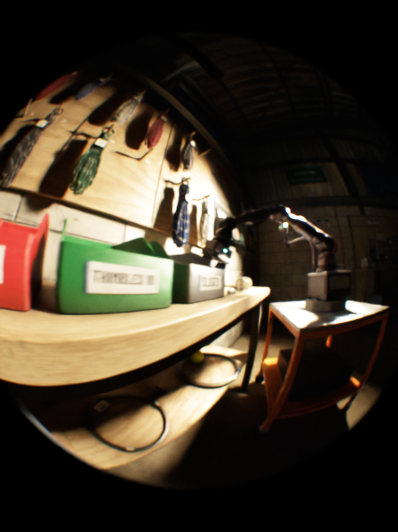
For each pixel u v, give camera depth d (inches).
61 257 3.51
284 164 103.75
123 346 3.33
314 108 51.85
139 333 3.86
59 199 11.64
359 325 8.66
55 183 10.41
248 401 21.02
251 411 17.30
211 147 50.57
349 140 46.50
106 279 4.91
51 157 8.61
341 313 13.08
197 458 5.71
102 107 11.90
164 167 27.02
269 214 20.82
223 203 54.69
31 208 8.51
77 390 2.62
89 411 6.60
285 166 103.38
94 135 13.19
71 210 13.66
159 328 4.53
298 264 88.62
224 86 62.40
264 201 115.92
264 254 105.48
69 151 10.70
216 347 33.32
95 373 2.40
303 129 82.88
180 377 19.96
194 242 35.09
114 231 19.51
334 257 18.10
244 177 129.18
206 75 49.71
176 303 9.19
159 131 21.04
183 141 32.83
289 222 21.65
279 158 107.82
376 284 41.38
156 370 6.24
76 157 11.99
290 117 83.05
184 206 27.54
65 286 3.56
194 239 35.15
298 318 16.00
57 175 10.35
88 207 15.26
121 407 9.99
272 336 61.59
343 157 60.48
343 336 36.80
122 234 20.83
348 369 8.97
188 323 5.84
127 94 14.84
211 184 46.90
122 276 5.50
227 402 21.81
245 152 130.72
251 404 19.71
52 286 7.98
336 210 70.24
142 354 3.81
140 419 8.77
